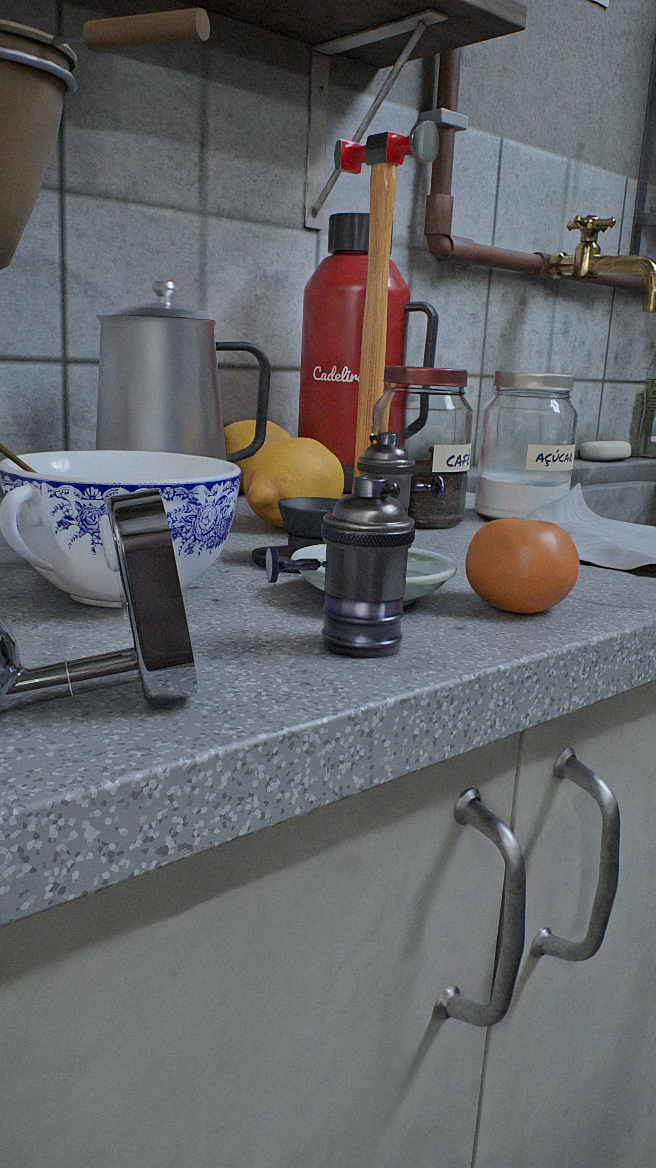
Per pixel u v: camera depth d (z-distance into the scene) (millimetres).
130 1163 392
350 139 995
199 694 372
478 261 1132
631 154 1342
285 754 344
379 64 982
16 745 317
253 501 694
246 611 494
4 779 292
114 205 834
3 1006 332
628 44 1281
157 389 734
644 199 1382
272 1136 453
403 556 424
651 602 558
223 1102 423
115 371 744
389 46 923
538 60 1166
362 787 378
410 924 492
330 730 358
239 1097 430
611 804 537
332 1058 472
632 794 636
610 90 1277
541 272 1212
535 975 599
